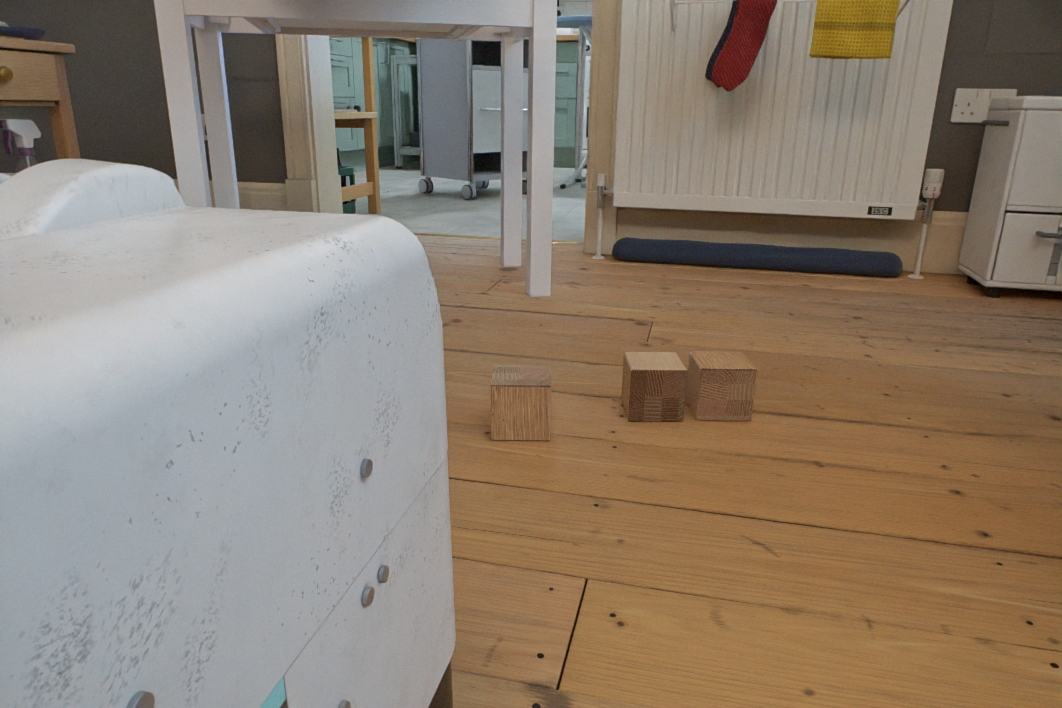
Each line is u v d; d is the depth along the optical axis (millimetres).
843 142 1880
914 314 1618
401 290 325
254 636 228
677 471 900
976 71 1877
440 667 419
